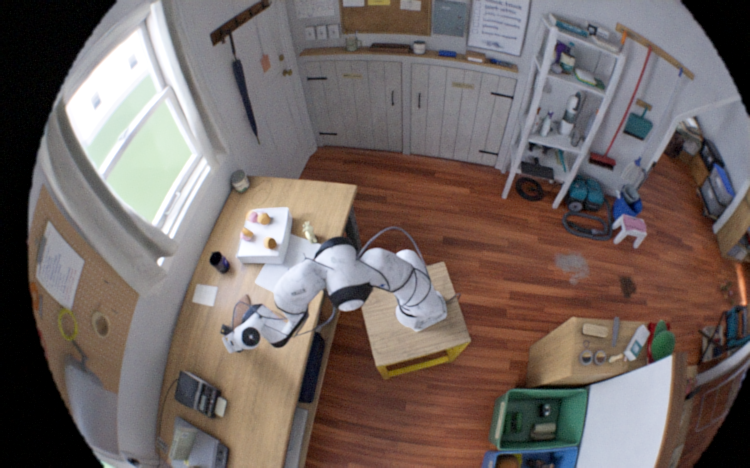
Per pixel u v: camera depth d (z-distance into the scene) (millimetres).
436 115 2359
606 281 2136
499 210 2479
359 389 1823
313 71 2139
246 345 926
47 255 387
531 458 1515
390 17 1655
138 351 965
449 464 1551
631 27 1138
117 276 836
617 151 2124
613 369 1212
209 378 1142
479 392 1794
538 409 1695
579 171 2464
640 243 2303
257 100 1747
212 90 1257
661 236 2337
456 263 2254
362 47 1884
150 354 1053
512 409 1714
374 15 1653
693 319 1853
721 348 1255
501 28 1568
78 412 299
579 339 1315
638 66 1380
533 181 2633
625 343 1273
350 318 2063
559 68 1462
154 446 895
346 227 1873
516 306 2078
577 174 2404
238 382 1147
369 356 1934
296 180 1695
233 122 1566
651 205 2533
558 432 1550
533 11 1385
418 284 1049
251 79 1612
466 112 2272
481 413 1721
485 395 1781
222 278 1399
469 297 2124
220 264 1344
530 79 1817
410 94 2227
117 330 815
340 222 1549
